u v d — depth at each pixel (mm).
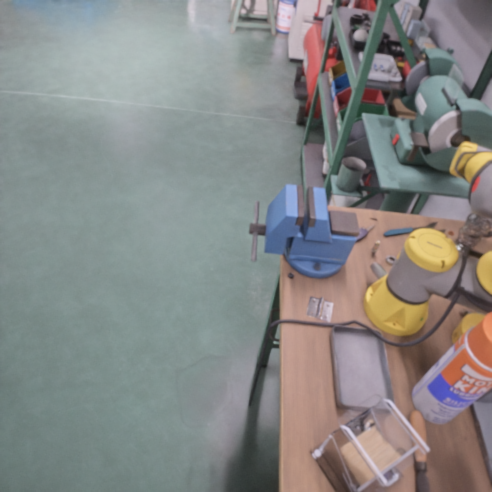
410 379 777
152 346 1667
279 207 862
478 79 1412
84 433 1419
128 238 2051
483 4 1450
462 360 606
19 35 3582
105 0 4344
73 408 1473
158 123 2779
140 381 1565
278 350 1705
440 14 1802
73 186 2275
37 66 3195
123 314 1755
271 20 3943
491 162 561
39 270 1871
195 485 1342
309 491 632
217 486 1346
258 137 2776
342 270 947
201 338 1710
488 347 563
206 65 3439
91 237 2034
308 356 790
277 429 1490
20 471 1313
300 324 837
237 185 2411
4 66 3162
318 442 685
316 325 836
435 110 1099
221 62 3504
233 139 2732
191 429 1463
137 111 2857
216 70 3393
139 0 4413
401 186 1151
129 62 3356
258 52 3714
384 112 1850
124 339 1677
